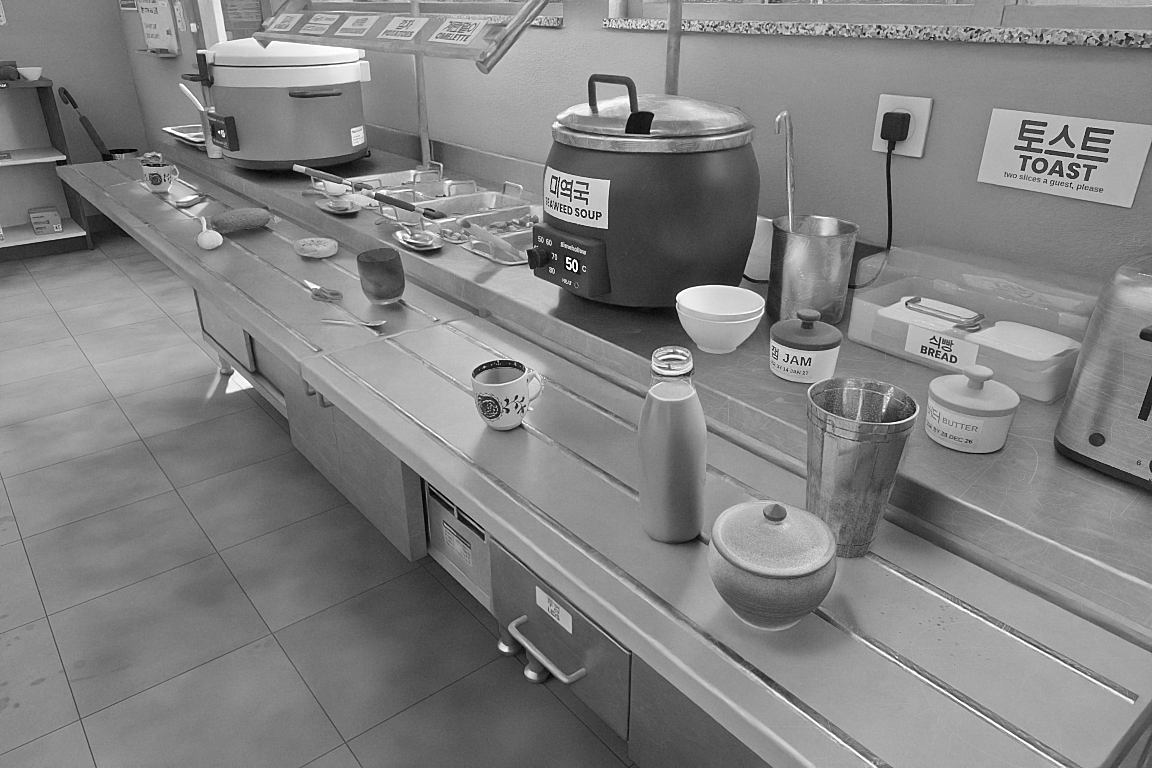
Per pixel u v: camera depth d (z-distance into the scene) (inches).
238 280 63.03
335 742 64.19
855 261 55.21
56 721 66.07
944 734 24.07
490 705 67.54
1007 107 46.21
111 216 84.43
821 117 55.58
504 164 84.34
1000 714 24.74
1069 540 29.23
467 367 48.10
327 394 46.65
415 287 61.47
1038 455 34.67
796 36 55.40
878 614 28.76
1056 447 34.66
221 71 85.83
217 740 64.37
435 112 94.37
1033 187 46.16
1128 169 42.34
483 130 87.71
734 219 47.85
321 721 66.06
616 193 45.97
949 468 33.72
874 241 54.99
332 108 89.12
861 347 45.44
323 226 74.43
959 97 48.12
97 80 195.33
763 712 24.81
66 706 67.47
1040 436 36.18
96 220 204.61
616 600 29.44
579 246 47.51
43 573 83.12
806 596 26.33
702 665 26.57
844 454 29.44
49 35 186.68
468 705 67.54
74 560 85.04
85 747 63.77
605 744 64.00
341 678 70.24
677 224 46.28
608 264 47.98
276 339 52.08
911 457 34.53
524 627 63.45
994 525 30.73
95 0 189.92
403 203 71.35
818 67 54.74
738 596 26.83
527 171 81.55
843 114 54.24
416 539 75.15
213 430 110.69
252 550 86.57
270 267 65.85
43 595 80.05
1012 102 45.94
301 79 85.89
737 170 47.17
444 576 82.65
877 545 32.40
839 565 31.26
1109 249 44.14
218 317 115.93
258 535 88.99
